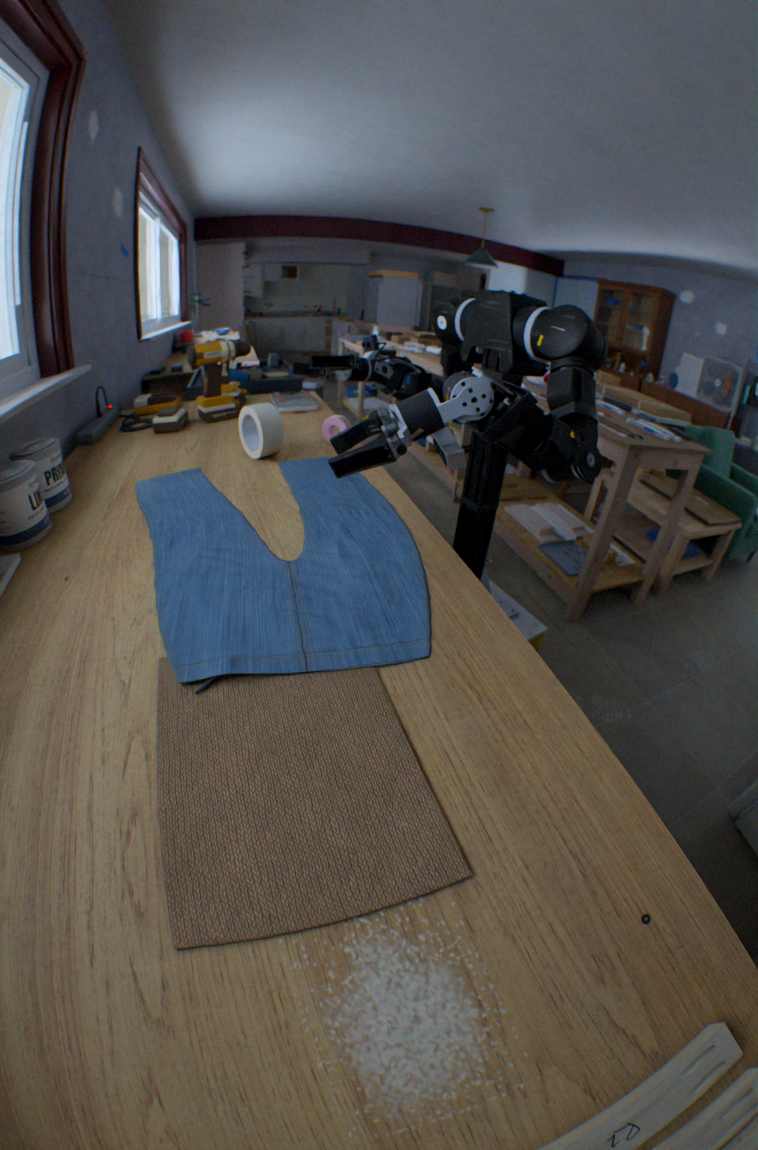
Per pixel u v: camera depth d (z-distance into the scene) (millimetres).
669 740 1275
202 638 430
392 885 245
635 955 186
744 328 3054
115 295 1295
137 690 367
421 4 486
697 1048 97
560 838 276
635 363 4715
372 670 415
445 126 1539
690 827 980
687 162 1136
